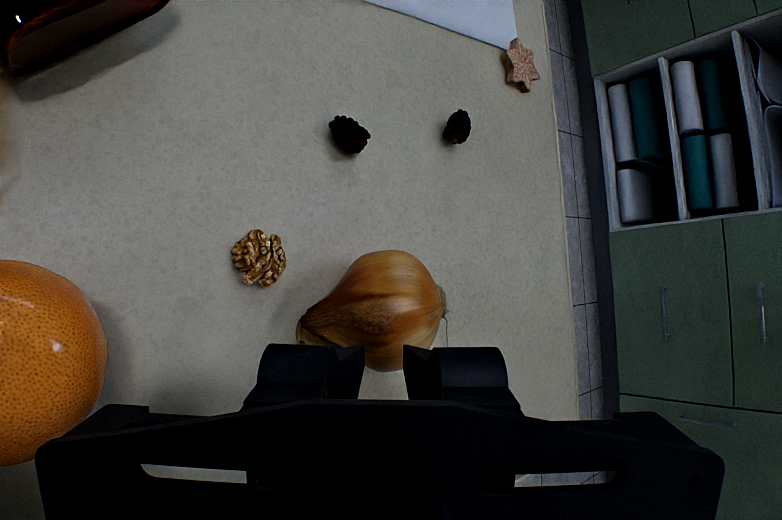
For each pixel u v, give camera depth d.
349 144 0.290
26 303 0.135
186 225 0.241
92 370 0.151
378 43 0.330
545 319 0.422
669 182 1.925
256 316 0.259
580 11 1.794
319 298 0.284
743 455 1.262
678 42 1.426
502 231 0.395
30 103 0.199
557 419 0.422
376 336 0.236
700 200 1.435
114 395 0.212
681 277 1.442
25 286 0.139
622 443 0.087
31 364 0.132
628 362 1.588
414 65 0.350
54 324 0.140
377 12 0.332
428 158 0.350
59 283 0.154
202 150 0.249
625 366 1.597
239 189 0.260
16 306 0.133
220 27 0.260
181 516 0.088
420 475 0.088
